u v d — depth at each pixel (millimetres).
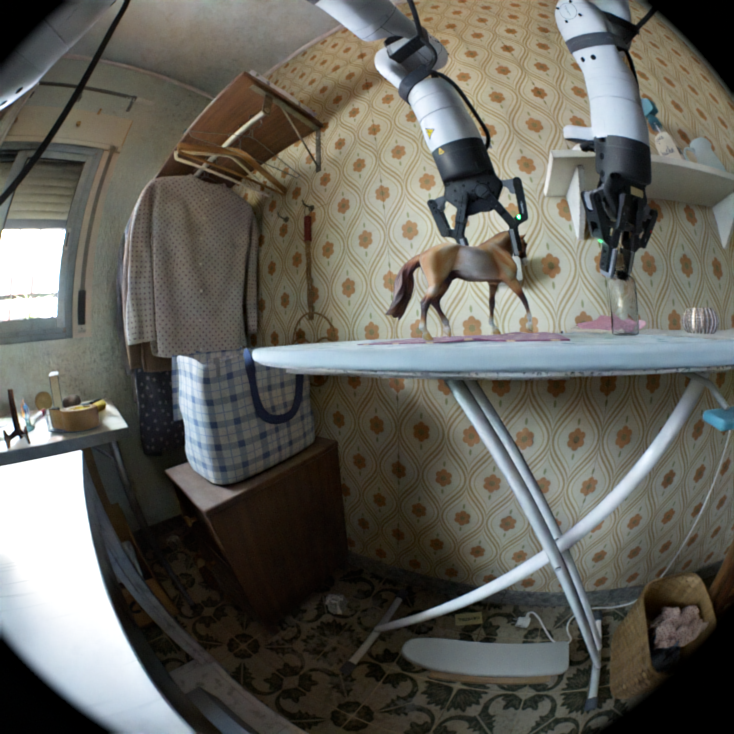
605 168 143
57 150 355
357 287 715
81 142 446
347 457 785
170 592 518
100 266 713
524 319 493
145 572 562
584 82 245
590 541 377
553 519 291
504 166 460
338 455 773
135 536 712
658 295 297
